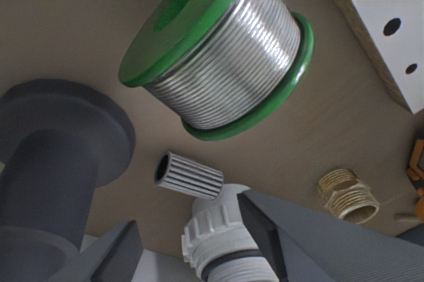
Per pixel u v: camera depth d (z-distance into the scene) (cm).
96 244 6.2
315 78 14.9
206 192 16.8
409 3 10.9
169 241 25.2
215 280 16.2
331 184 20.5
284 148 18.5
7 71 12.1
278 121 16.7
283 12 7.7
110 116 12.9
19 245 8.2
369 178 22.7
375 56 13.1
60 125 12.1
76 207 10.3
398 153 20.9
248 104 8.1
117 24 11.4
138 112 14.7
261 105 8.3
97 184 15.6
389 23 12.1
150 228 23.1
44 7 10.6
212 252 16.4
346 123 17.7
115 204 20.1
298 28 8.5
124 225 7.3
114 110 13.3
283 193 22.4
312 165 20.3
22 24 10.9
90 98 12.4
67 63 12.3
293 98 15.6
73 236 9.6
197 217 18.2
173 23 7.4
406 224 30.6
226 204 17.7
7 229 8.2
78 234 10.0
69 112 12.0
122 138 13.7
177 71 7.1
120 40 11.9
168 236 24.5
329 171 21.2
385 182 23.6
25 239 8.4
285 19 7.8
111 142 13.5
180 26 6.7
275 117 16.4
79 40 11.7
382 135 19.1
